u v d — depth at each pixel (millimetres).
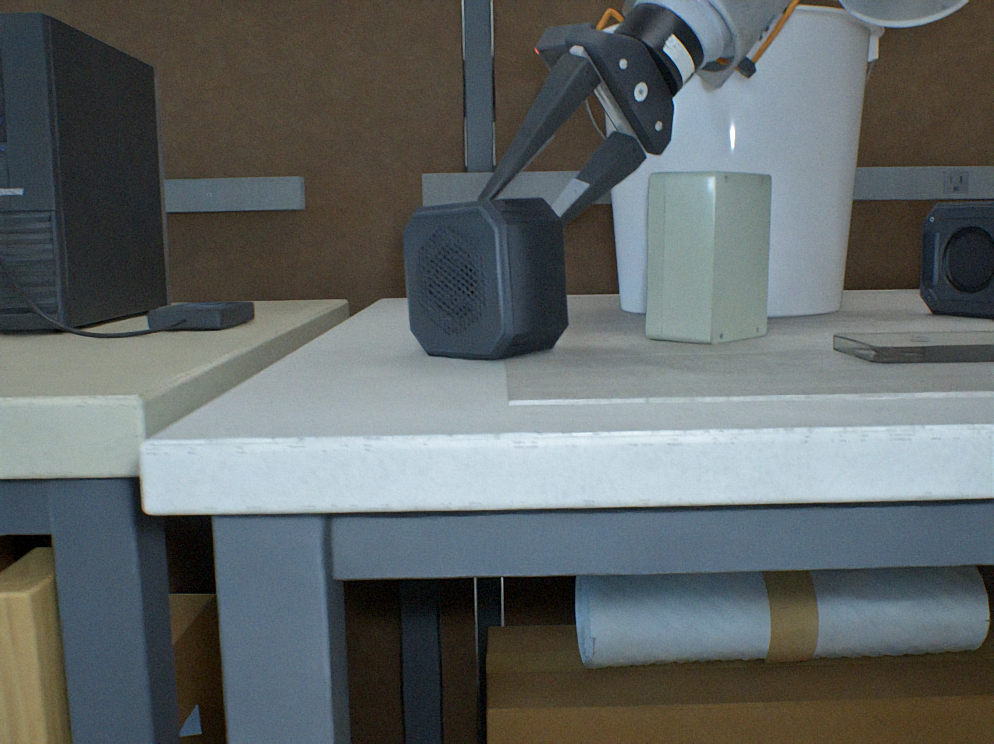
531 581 1418
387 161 1333
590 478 399
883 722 917
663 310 695
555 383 514
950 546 451
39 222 881
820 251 874
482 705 1434
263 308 1143
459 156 1332
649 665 997
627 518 448
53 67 848
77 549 558
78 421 517
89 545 557
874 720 917
